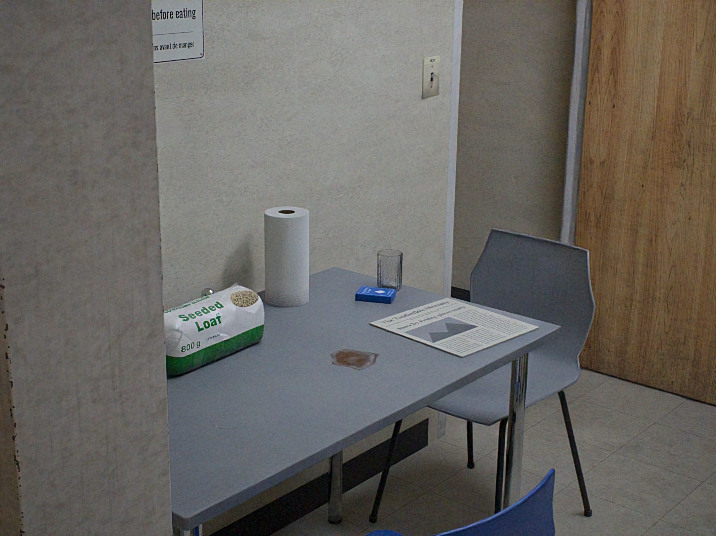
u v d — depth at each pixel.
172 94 2.573
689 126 3.886
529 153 4.624
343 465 3.378
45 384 0.707
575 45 4.143
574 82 4.166
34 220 0.676
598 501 3.385
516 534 1.780
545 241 3.204
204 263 2.761
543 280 3.214
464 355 2.484
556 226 4.619
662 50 3.887
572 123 4.208
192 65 2.602
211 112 2.678
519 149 4.651
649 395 4.149
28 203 0.671
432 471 3.551
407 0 3.171
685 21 3.813
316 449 2.046
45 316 0.697
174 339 2.320
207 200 2.726
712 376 4.038
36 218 0.677
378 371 2.403
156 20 2.492
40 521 0.727
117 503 0.776
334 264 3.156
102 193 0.712
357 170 3.151
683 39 3.831
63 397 0.721
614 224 4.153
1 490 0.722
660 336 4.134
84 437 0.741
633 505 3.365
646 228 4.074
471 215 4.880
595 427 3.879
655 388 4.212
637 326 4.186
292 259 2.758
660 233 4.043
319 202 3.052
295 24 2.840
